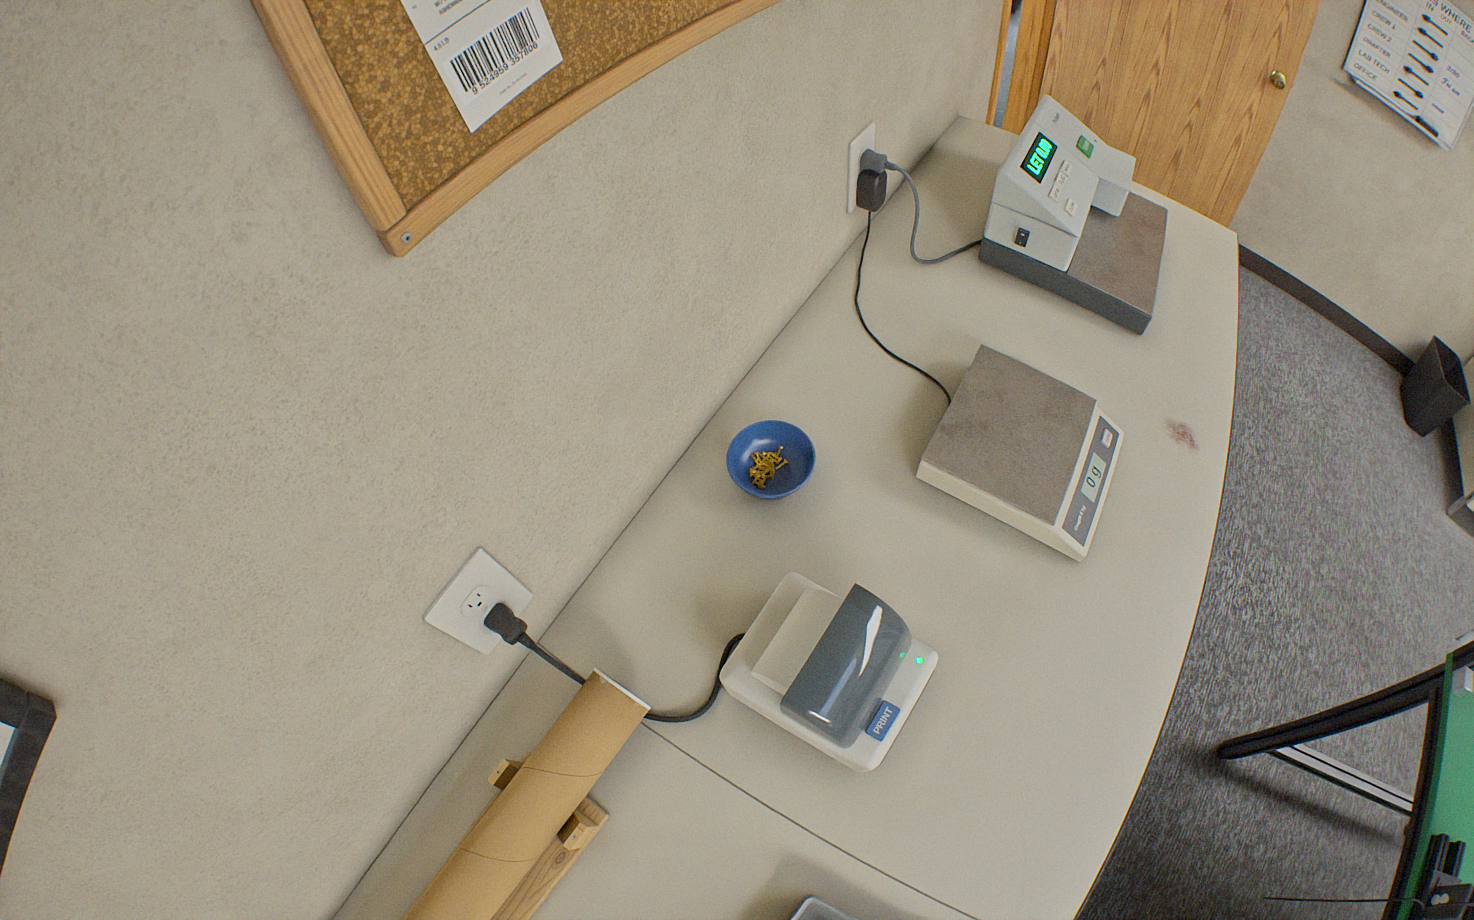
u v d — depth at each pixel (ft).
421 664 1.606
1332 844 2.974
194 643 0.896
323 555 1.153
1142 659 1.833
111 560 0.686
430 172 0.950
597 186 1.388
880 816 1.718
